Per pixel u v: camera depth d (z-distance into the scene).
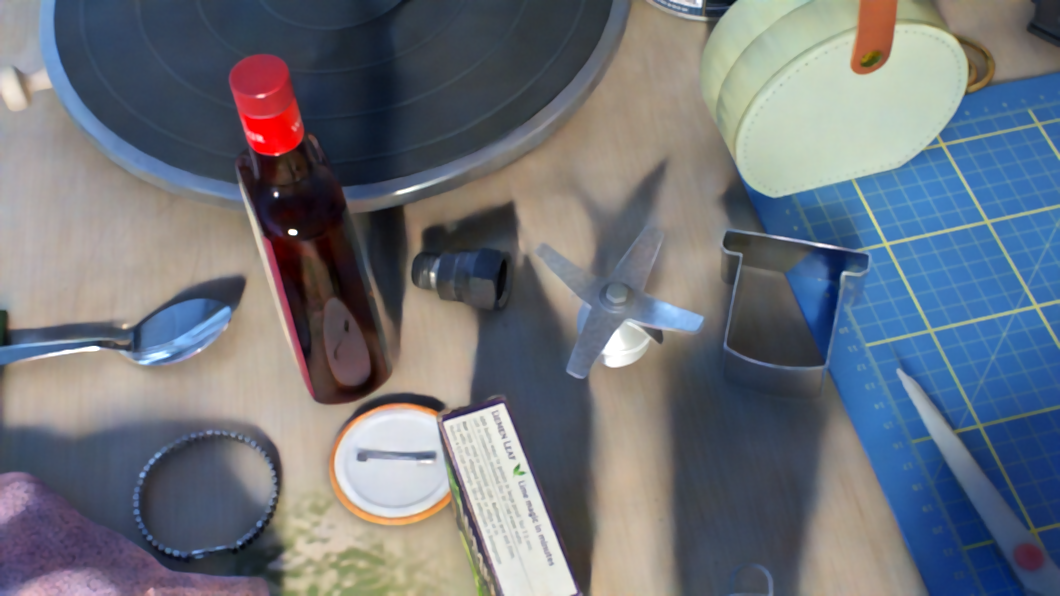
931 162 0.647
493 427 0.491
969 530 0.536
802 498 0.550
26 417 0.585
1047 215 0.626
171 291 0.622
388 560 0.540
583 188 0.649
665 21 0.714
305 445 0.572
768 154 0.609
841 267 0.597
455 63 0.643
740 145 0.598
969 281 0.606
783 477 0.556
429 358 0.596
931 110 0.616
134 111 0.631
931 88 0.603
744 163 0.609
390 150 0.612
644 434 0.570
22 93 0.646
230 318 0.591
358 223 0.642
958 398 0.571
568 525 0.546
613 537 0.543
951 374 0.578
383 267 0.626
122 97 0.637
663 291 0.612
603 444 0.568
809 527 0.542
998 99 0.670
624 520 0.547
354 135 0.618
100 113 0.632
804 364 0.587
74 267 0.632
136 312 0.616
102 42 0.660
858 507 0.546
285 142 0.468
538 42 0.649
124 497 0.561
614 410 0.577
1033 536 0.525
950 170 0.644
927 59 0.586
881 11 0.553
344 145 0.615
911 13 0.570
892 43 0.566
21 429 0.582
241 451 0.572
